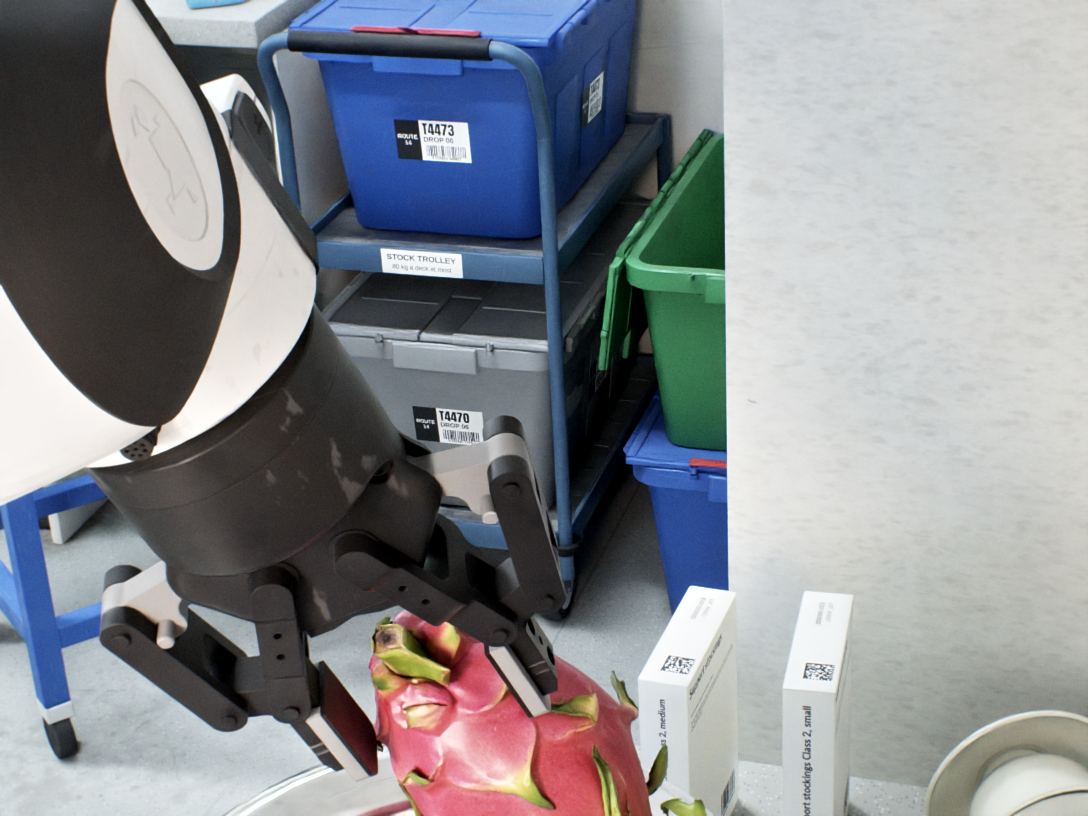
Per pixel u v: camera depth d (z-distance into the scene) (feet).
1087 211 3.703
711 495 9.483
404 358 9.659
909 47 3.662
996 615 4.134
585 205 9.869
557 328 9.274
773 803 3.943
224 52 11.474
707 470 9.459
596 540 10.895
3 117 1.183
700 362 9.326
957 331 3.881
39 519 11.321
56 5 1.268
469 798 2.139
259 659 2.057
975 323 3.863
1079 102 3.619
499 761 2.121
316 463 1.741
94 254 1.203
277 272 1.652
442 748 2.126
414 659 2.093
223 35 9.243
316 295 10.103
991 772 3.581
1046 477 3.964
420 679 2.135
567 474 9.627
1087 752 3.662
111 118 1.241
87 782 9.190
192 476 1.693
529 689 2.053
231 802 9.002
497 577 2.004
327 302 10.243
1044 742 3.647
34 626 9.002
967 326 3.870
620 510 11.176
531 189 9.343
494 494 1.861
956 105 3.685
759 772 4.033
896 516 4.099
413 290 10.106
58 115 1.202
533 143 9.215
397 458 1.842
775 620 4.296
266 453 1.704
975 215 3.767
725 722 3.788
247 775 9.172
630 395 11.226
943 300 3.860
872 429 4.027
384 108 9.313
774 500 4.165
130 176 1.243
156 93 1.336
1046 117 3.648
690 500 9.645
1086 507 3.968
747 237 3.920
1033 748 3.657
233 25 9.205
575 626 10.143
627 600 10.338
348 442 1.768
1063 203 3.709
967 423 3.961
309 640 10.147
